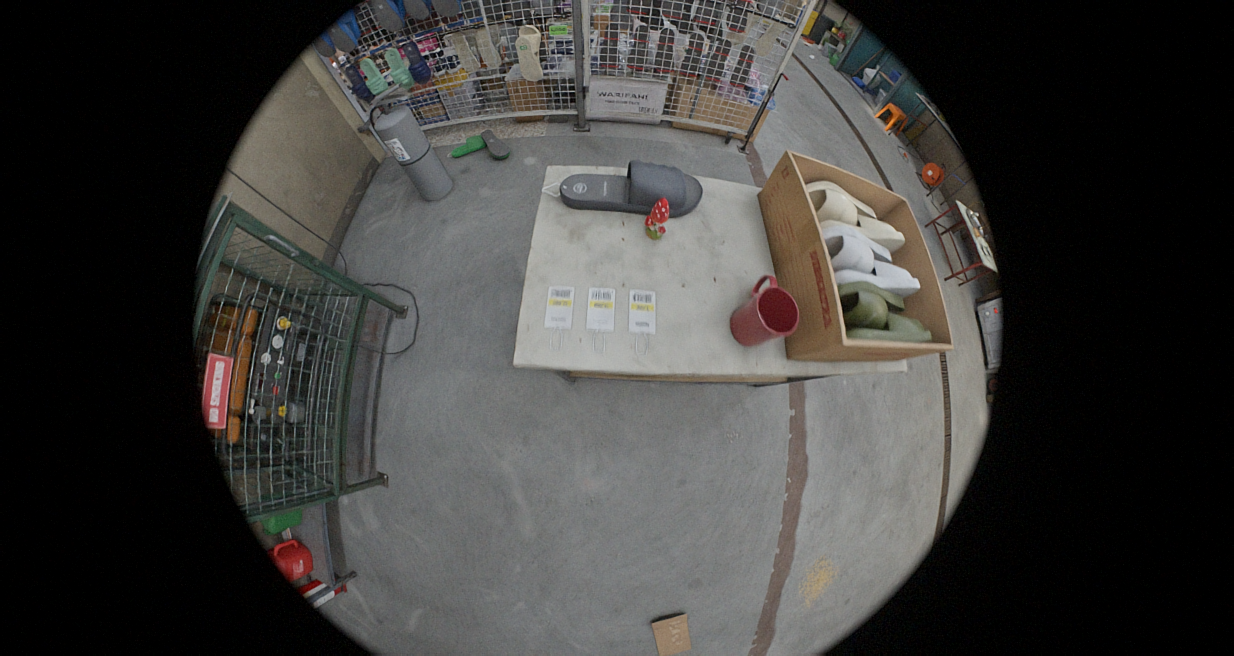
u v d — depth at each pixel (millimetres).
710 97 1361
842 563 878
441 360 1209
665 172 477
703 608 874
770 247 513
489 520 1013
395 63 949
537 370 1203
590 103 1439
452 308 1278
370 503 992
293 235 1002
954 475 933
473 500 1037
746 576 917
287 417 697
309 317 809
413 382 1177
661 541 994
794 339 432
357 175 1406
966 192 1401
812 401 1156
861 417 1120
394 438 1098
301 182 966
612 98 1394
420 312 1273
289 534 697
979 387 1111
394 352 1124
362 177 1460
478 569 935
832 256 497
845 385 1173
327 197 1196
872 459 1048
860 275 414
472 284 1313
